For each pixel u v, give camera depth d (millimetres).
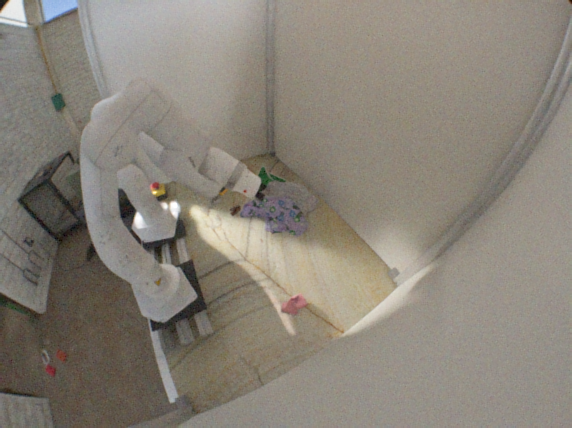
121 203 1525
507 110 159
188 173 312
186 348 392
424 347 83
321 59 469
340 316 475
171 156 280
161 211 558
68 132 1916
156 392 768
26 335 601
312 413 91
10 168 664
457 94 227
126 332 992
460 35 156
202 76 604
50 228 1300
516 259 61
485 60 147
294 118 741
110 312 1061
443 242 359
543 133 109
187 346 396
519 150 157
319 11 363
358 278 555
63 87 1440
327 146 639
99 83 372
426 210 397
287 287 530
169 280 395
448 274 175
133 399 689
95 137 154
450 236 339
